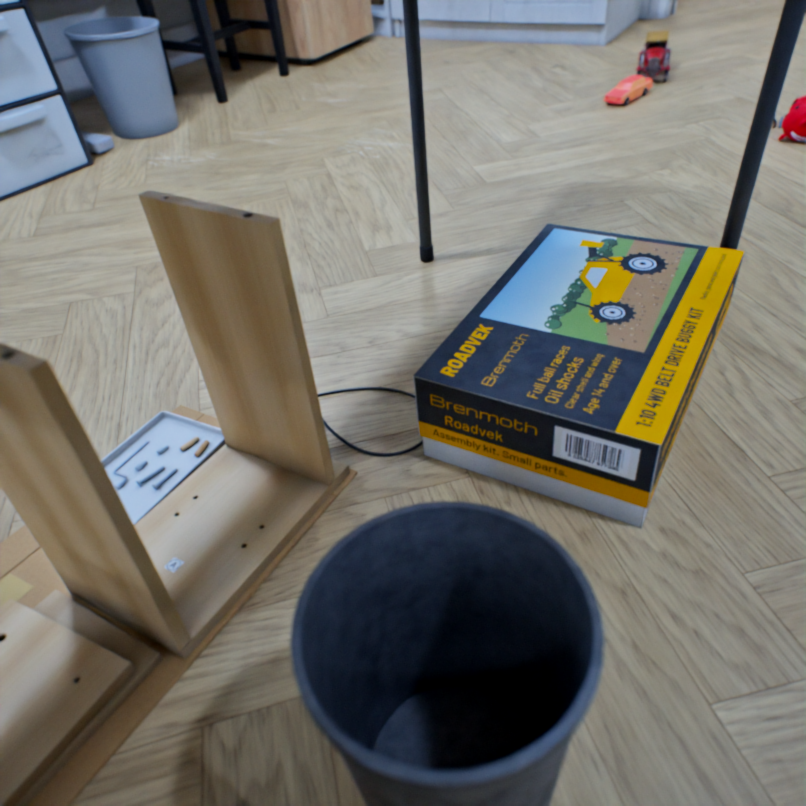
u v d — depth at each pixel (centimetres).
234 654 72.5
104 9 246.4
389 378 107.9
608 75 223.7
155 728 67.3
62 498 61.1
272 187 173.3
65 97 182.5
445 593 60.2
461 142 188.5
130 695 69.4
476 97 218.4
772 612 72.0
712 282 96.3
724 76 211.1
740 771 60.8
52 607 76.9
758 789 59.8
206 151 197.1
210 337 81.4
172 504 87.2
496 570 56.8
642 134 181.4
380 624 59.2
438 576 58.9
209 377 86.8
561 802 59.7
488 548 55.8
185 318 81.7
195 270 75.1
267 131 207.5
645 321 90.2
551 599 53.1
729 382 101.0
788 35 87.9
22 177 178.4
